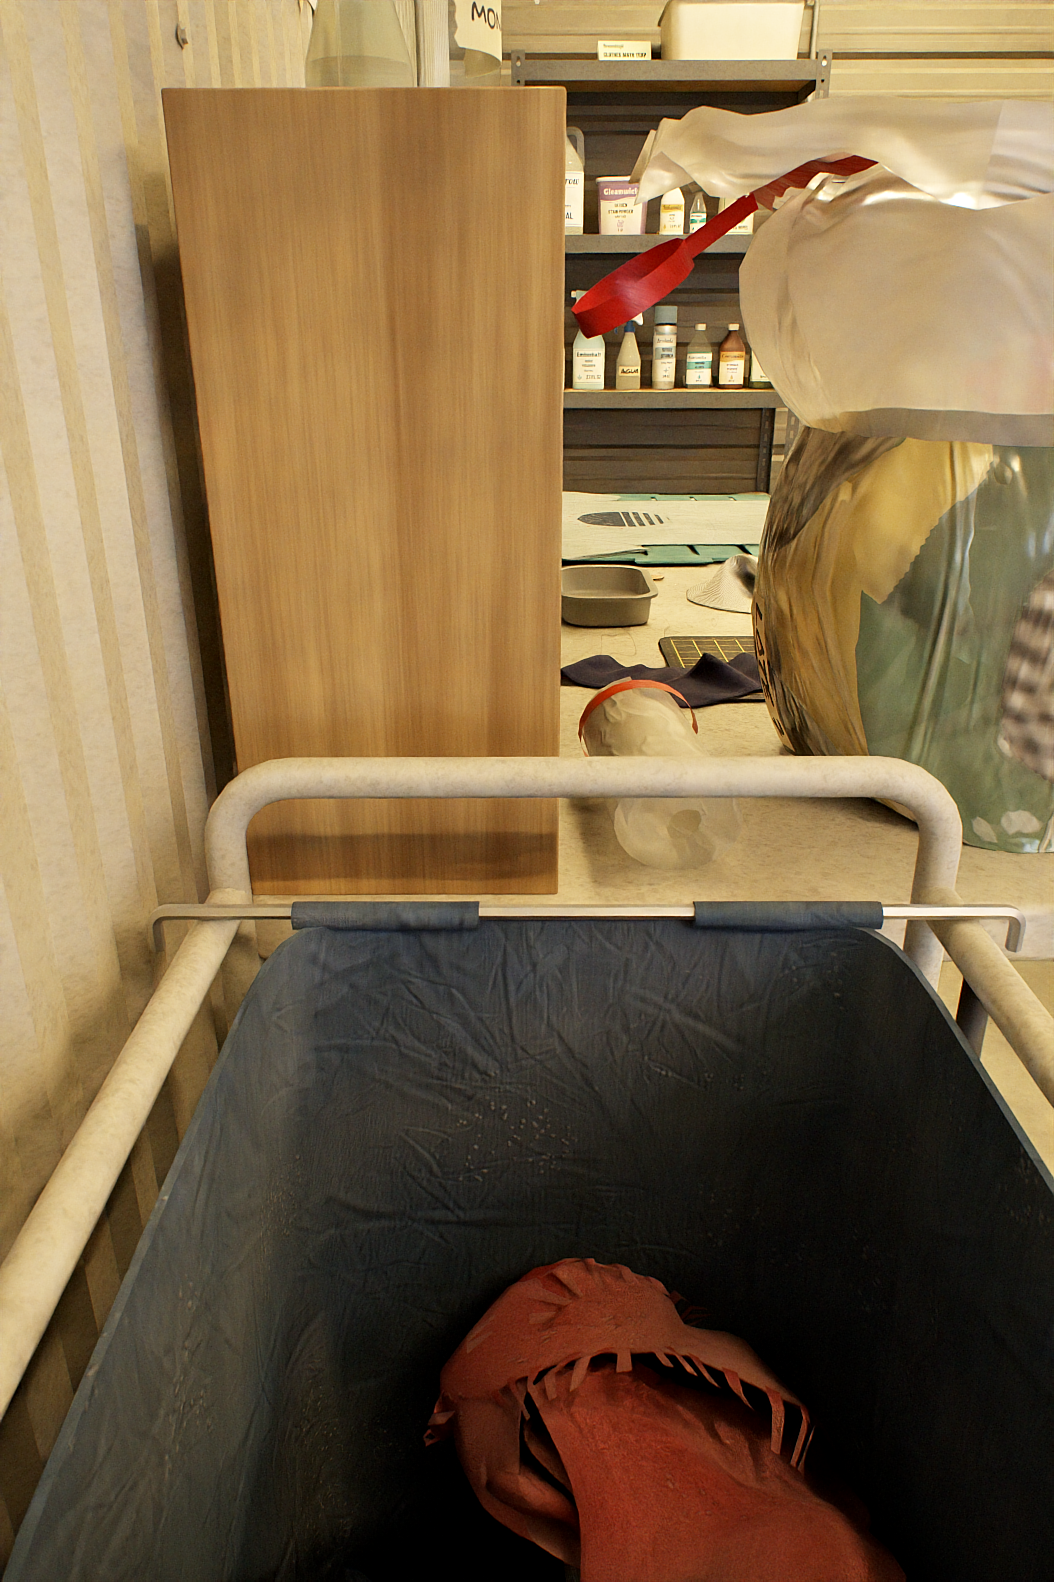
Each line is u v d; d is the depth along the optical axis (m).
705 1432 0.526
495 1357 0.570
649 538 1.832
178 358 0.681
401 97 0.533
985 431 0.638
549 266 0.562
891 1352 0.582
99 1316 0.542
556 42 3.065
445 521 0.612
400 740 0.663
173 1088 0.656
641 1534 0.459
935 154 0.504
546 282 0.565
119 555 0.590
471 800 0.679
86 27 0.553
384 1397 0.680
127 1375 0.349
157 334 0.631
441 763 0.568
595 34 3.057
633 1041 0.588
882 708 0.728
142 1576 0.357
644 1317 0.595
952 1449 0.496
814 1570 0.442
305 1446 0.637
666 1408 0.545
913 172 0.512
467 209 0.552
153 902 0.622
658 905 0.553
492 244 0.558
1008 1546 0.435
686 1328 0.608
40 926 0.477
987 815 0.749
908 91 3.110
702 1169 0.624
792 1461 0.490
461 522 0.613
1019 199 0.494
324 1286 0.631
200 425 0.592
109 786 0.570
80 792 0.521
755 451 3.512
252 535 0.615
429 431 0.594
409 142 0.541
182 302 0.677
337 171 0.545
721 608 1.420
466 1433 0.543
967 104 0.491
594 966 0.569
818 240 0.647
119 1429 0.341
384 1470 0.703
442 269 0.563
